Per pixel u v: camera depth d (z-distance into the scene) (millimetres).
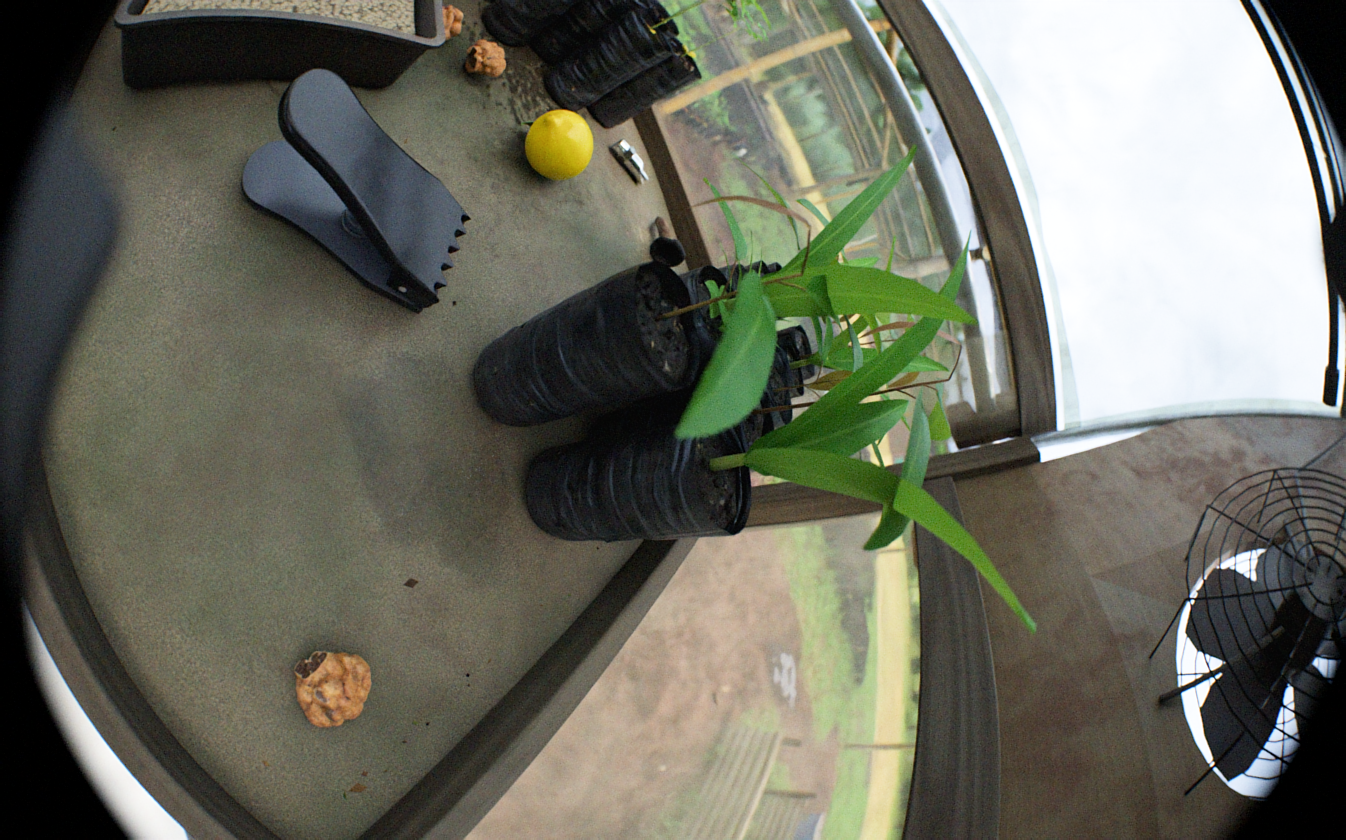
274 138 125
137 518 55
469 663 193
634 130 538
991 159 445
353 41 127
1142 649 144
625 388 204
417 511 199
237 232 114
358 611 148
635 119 542
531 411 238
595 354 194
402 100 209
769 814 1728
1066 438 485
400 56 165
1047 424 526
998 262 497
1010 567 335
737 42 11660
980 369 595
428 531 201
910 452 161
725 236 3374
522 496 269
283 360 142
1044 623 246
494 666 207
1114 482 333
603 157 451
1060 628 229
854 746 3958
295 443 144
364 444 180
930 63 426
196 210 88
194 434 93
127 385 59
